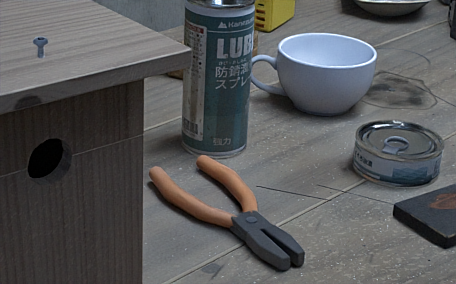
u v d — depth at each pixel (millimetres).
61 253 577
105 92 554
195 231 709
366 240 708
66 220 570
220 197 759
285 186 781
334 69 877
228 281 650
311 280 656
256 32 1041
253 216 708
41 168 685
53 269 578
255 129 882
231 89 794
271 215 736
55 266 578
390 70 1042
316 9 1234
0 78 490
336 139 870
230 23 767
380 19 1208
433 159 784
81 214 576
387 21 1202
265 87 934
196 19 771
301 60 967
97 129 560
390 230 724
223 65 782
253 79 930
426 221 715
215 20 764
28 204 547
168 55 536
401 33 1161
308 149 848
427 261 686
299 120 906
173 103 928
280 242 678
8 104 477
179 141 850
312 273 664
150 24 1116
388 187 787
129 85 564
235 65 786
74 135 550
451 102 966
